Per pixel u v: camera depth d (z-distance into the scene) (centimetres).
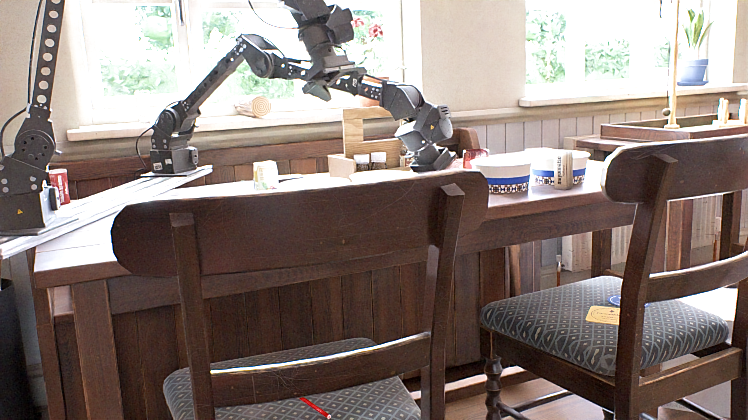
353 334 216.2
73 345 181.4
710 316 148.3
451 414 209.1
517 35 282.5
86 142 219.0
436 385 103.9
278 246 86.9
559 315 151.5
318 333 211.0
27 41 209.1
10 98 209.7
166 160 195.1
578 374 138.8
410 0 267.7
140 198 168.0
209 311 195.4
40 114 129.8
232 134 237.4
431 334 101.3
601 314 149.9
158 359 191.5
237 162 235.8
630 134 269.7
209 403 92.0
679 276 125.6
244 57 172.2
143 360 189.8
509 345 156.1
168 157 194.6
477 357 238.3
